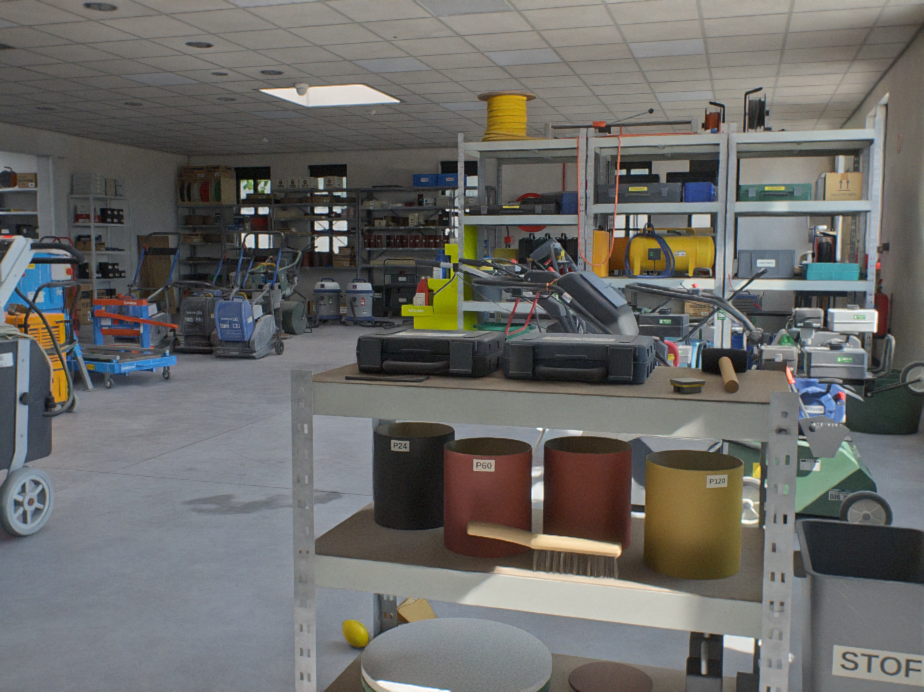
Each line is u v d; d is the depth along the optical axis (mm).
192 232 15976
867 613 1551
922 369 4597
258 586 2878
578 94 9642
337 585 1783
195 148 14835
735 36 7049
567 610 1651
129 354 7602
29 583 2899
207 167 15332
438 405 1686
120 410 6048
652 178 7545
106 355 7036
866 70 8357
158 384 7231
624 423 1589
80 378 7559
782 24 6679
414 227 14306
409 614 2455
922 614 1525
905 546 1836
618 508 1792
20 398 3404
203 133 12959
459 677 1851
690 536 1646
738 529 1677
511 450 1908
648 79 8826
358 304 12840
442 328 7605
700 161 13503
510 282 3717
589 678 1991
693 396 1578
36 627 2560
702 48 7481
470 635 2054
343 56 7824
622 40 7204
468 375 1807
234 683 2232
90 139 13528
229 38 7172
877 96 8972
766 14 6406
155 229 15098
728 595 1577
